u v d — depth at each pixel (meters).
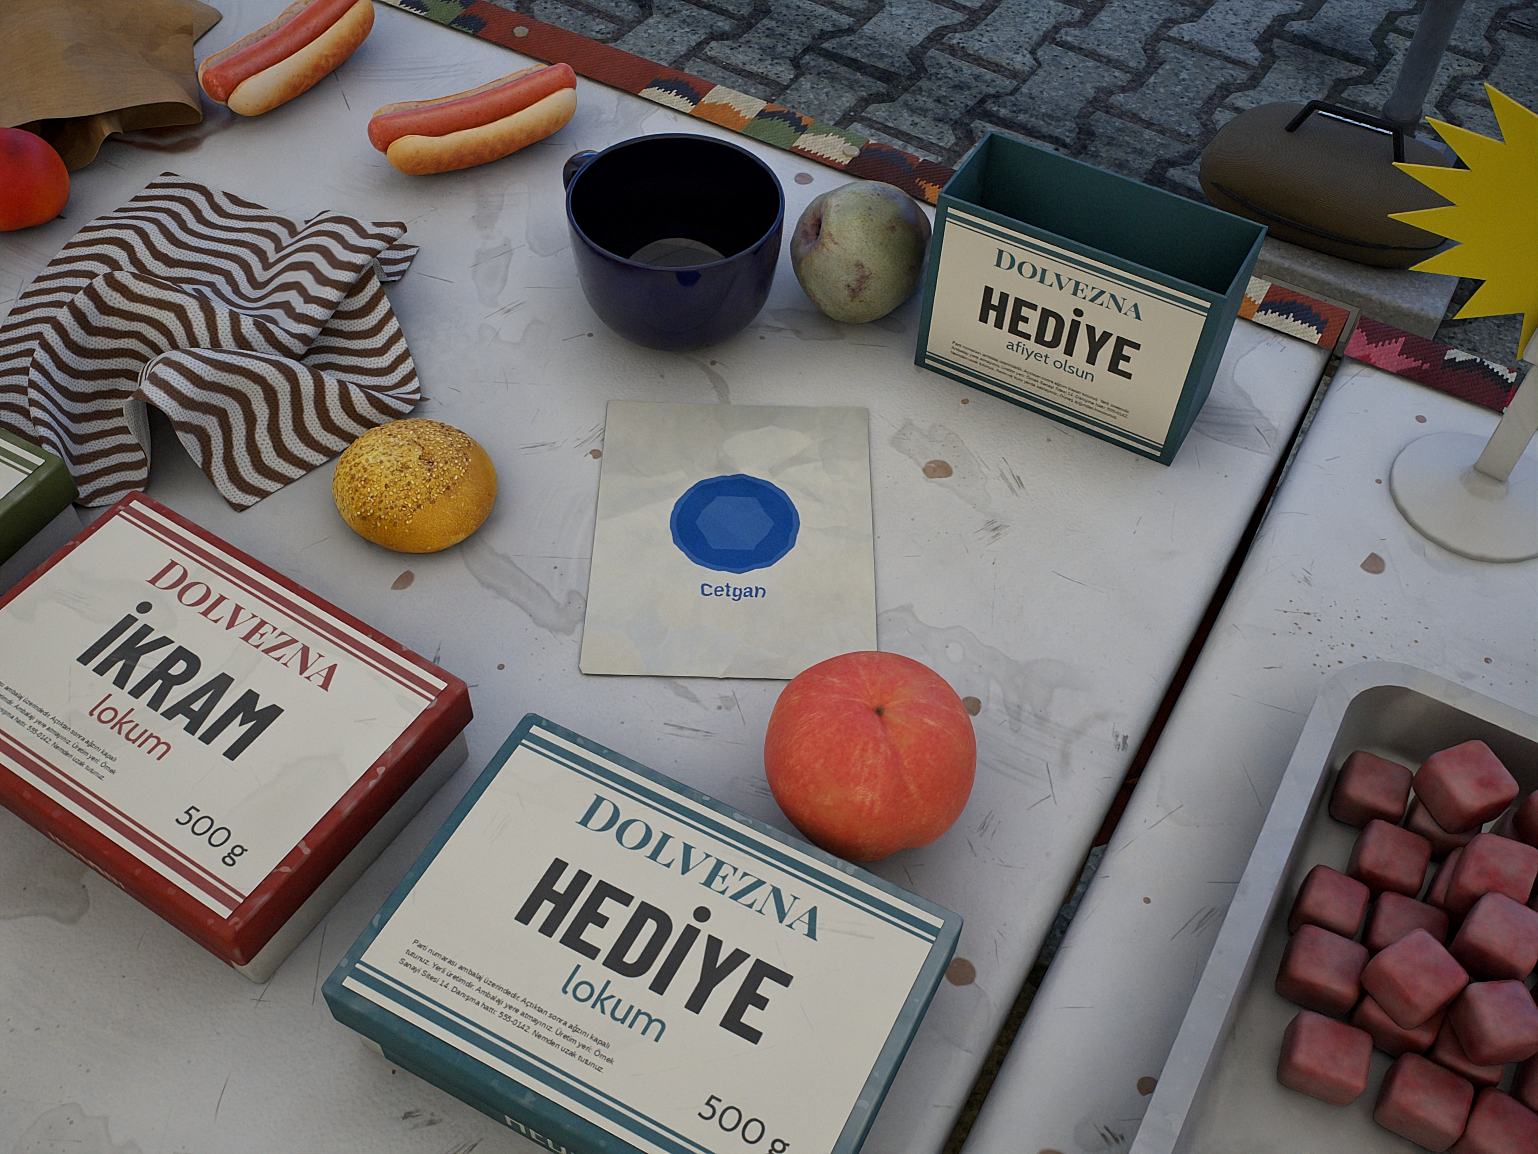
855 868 0.563
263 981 0.582
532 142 0.898
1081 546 0.732
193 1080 0.560
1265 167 1.826
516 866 0.559
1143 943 0.604
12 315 0.808
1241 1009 0.581
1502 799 0.594
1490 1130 0.537
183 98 0.898
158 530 0.653
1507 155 0.644
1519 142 0.638
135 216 0.858
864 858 0.593
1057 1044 0.578
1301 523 0.745
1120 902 0.615
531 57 0.972
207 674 0.608
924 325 0.783
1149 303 0.702
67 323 0.748
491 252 0.853
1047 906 0.617
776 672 0.678
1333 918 0.587
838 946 0.543
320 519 0.728
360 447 0.714
